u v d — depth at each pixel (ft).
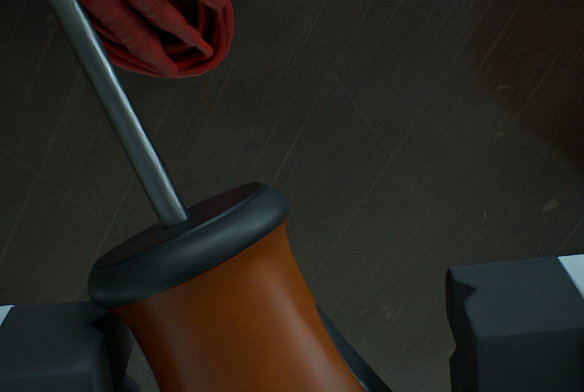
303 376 0.275
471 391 0.306
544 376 0.268
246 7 1.117
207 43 1.115
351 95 1.244
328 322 0.293
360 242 1.419
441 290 1.544
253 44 1.151
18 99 1.101
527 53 1.292
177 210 0.288
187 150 1.218
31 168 1.164
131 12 1.014
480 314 0.277
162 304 0.269
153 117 1.172
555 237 1.549
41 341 0.286
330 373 0.280
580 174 1.474
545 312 0.274
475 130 1.350
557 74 1.332
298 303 0.282
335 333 0.292
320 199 1.340
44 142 1.147
